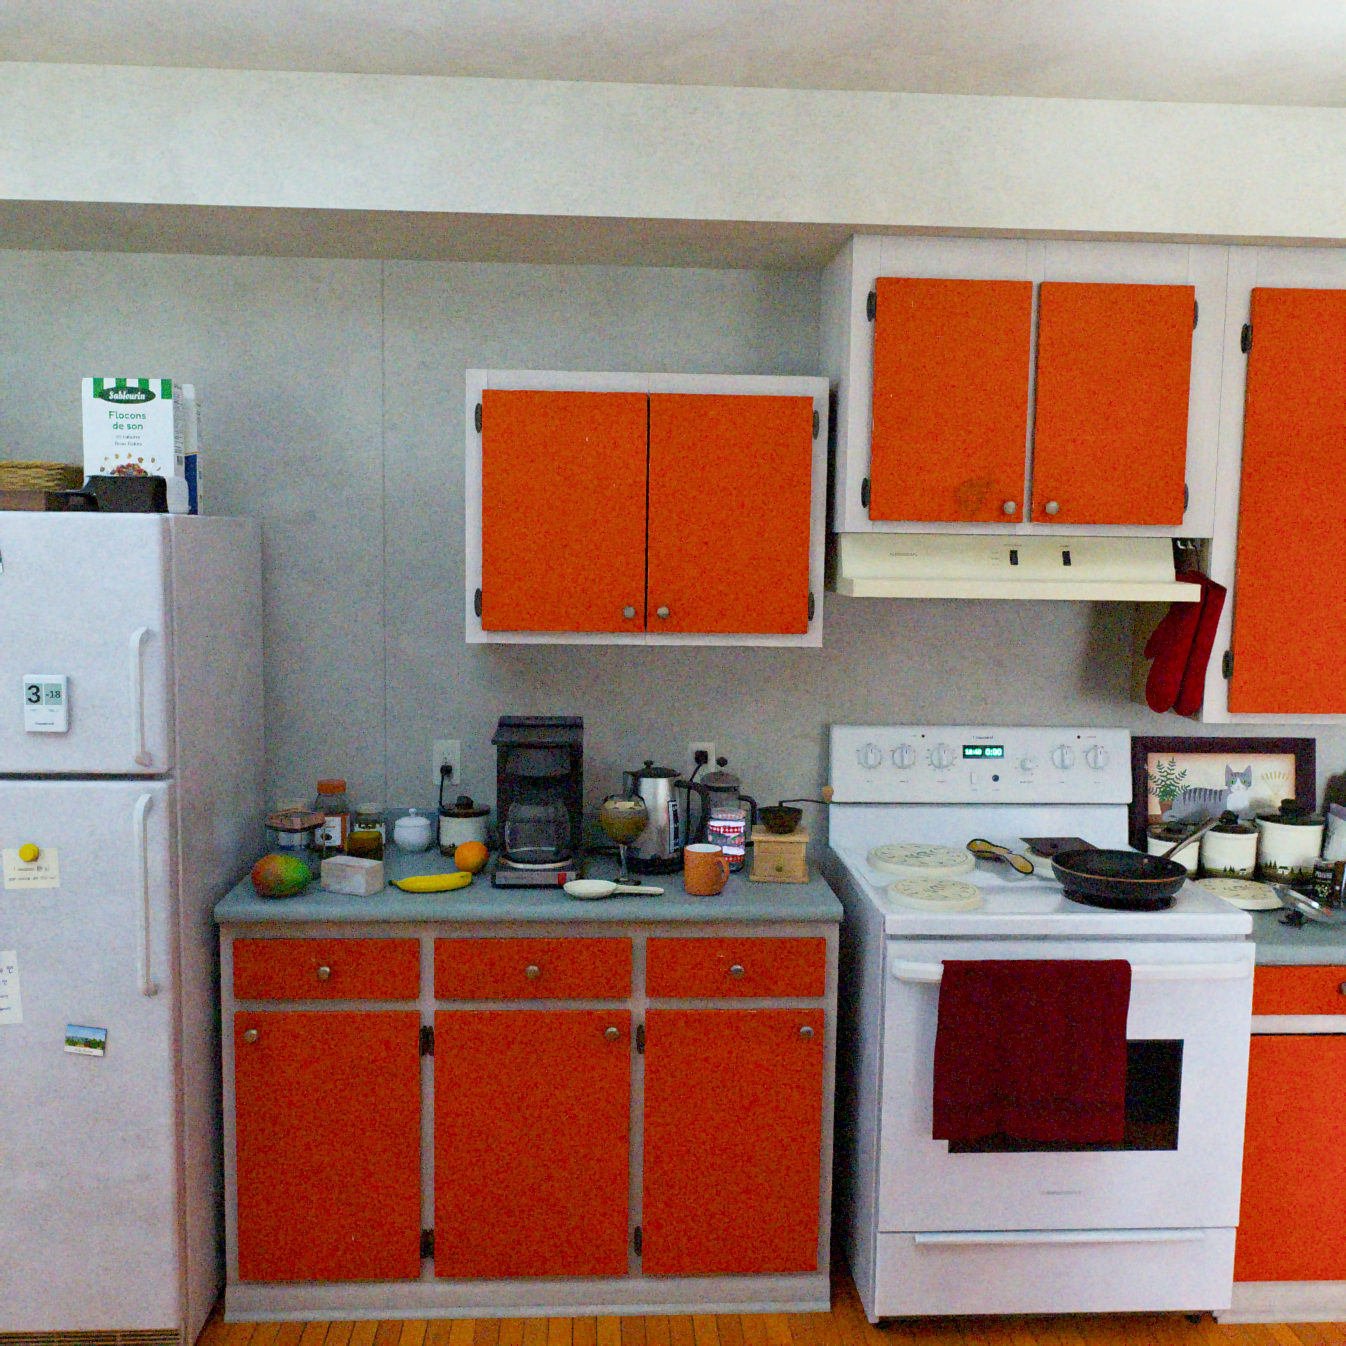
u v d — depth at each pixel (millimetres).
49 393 3130
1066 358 2832
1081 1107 2618
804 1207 2836
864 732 3262
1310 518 2897
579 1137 2793
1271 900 2986
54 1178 2519
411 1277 2803
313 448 3176
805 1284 2866
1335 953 2729
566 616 2931
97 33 2444
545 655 3257
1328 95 2675
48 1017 2487
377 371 3166
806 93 2684
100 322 3120
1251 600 2908
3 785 2441
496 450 2887
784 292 3201
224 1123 2767
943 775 3264
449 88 2645
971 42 2422
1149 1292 2741
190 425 2890
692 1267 2836
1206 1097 2701
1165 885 2720
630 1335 2764
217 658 2781
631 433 2899
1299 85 2620
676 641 2970
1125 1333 2797
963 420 2833
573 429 2891
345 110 2638
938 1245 2705
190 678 2596
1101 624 3327
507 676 3257
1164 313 2834
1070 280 2835
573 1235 2814
